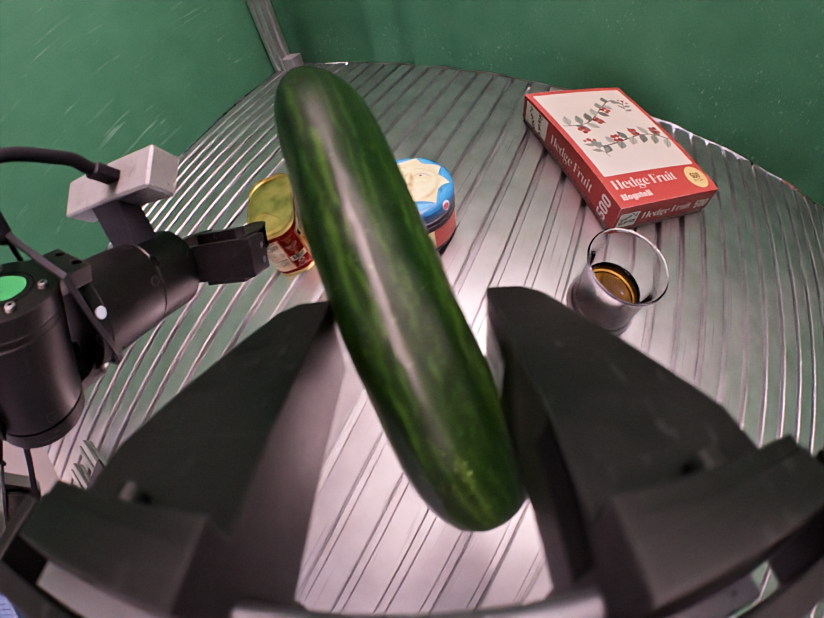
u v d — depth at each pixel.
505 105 0.520
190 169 0.570
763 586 0.170
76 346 0.129
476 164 0.457
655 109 0.469
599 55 0.442
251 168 0.527
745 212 0.373
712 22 0.276
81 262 0.113
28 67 0.217
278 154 0.532
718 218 0.388
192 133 0.609
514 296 0.089
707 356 0.299
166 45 0.441
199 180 0.544
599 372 0.058
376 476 0.297
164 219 0.514
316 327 0.082
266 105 0.635
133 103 0.449
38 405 0.083
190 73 0.528
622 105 0.423
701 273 0.354
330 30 0.607
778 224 0.357
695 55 0.342
